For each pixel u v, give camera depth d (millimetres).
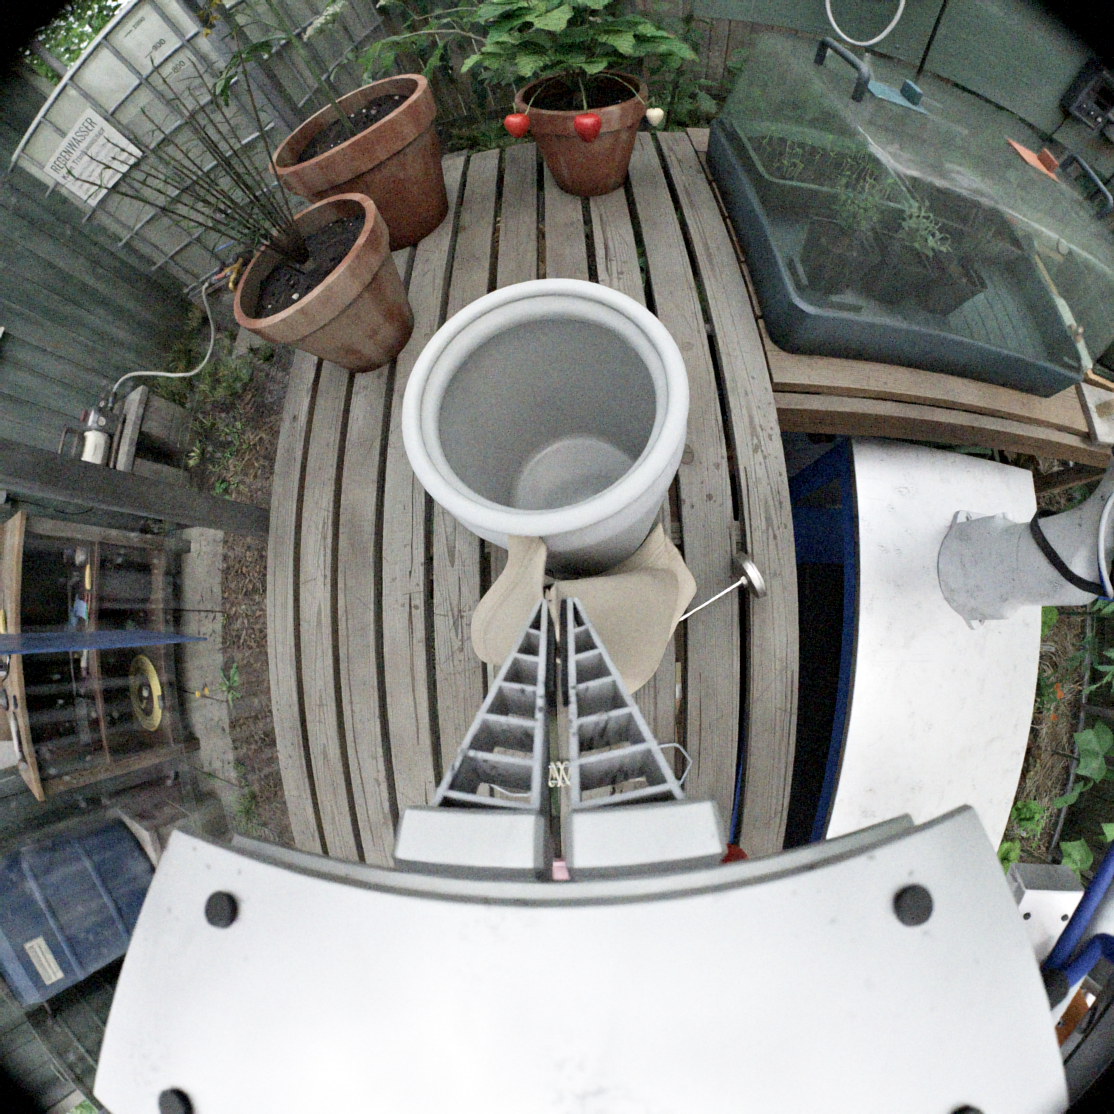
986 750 392
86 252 779
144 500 265
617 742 86
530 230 411
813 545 872
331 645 408
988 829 371
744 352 362
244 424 1450
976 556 366
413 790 381
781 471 349
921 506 445
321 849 395
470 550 389
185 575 1449
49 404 856
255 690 1333
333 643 411
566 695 90
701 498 359
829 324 290
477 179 436
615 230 394
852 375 341
